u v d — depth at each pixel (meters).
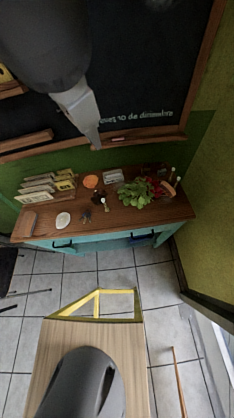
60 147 0.433
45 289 0.919
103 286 0.976
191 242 0.752
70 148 0.476
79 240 0.531
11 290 0.986
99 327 0.309
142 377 0.241
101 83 0.284
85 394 0.181
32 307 0.904
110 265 1.072
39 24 0.057
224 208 0.440
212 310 0.483
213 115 0.403
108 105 0.336
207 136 0.461
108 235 0.502
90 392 0.187
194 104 0.368
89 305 0.899
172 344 0.714
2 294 0.605
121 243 0.966
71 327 0.312
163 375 0.629
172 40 0.223
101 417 0.164
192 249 0.745
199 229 0.644
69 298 0.935
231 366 0.608
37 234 0.438
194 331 0.739
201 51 0.235
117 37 0.214
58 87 0.099
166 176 0.542
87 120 0.166
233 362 0.617
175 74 0.278
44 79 0.087
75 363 0.237
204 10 0.188
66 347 0.285
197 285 0.703
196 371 0.621
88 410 0.163
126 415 0.208
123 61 0.249
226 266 0.452
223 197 0.438
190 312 0.806
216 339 0.696
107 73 0.267
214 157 0.449
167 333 0.753
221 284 0.486
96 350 0.273
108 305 0.892
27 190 0.492
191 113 0.395
